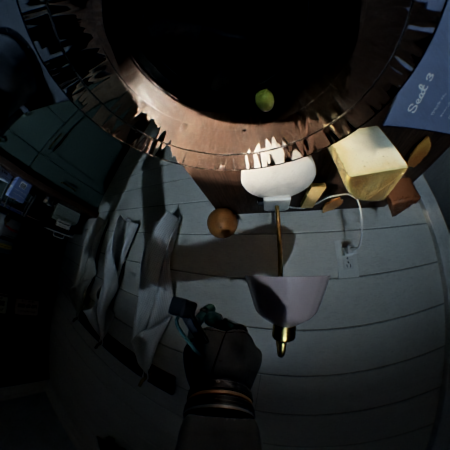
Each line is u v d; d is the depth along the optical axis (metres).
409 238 0.240
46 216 0.711
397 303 0.194
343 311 0.259
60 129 0.560
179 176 0.692
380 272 0.255
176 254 0.504
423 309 0.140
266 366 0.260
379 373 0.128
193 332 0.113
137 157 1.000
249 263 0.409
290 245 0.390
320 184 0.279
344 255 0.311
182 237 0.527
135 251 0.579
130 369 0.326
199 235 0.507
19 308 0.372
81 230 0.891
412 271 0.203
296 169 0.236
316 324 0.272
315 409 0.148
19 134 0.319
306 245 0.373
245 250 0.430
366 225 0.322
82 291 0.518
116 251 0.578
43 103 0.142
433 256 0.174
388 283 0.230
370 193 0.152
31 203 0.500
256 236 0.437
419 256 0.204
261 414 0.184
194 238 0.508
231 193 0.371
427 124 0.076
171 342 0.363
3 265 0.378
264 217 0.455
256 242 0.429
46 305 0.636
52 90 0.128
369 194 0.155
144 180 0.799
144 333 0.328
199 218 0.539
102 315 0.407
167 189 0.680
